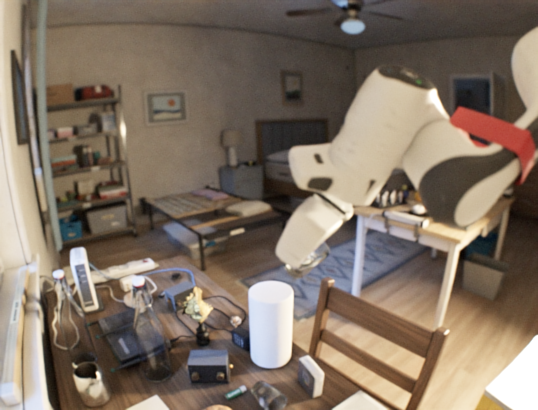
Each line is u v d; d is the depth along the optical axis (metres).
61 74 3.437
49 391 0.633
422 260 2.800
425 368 0.628
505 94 3.646
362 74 5.911
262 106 5.070
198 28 4.211
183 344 0.830
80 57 3.505
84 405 0.606
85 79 3.612
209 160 4.794
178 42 4.119
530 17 2.439
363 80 5.932
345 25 2.655
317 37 5.066
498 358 1.424
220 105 4.684
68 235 3.529
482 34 3.618
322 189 0.401
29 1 2.349
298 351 0.776
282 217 3.323
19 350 0.488
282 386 0.664
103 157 3.602
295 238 0.415
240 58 4.671
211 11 3.616
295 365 0.727
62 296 0.673
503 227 2.133
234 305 1.010
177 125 4.411
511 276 2.252
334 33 4.746
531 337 1.492
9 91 1.052
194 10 3.526
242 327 0.825
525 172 0.283
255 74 4.871
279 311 0.673
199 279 1.193
